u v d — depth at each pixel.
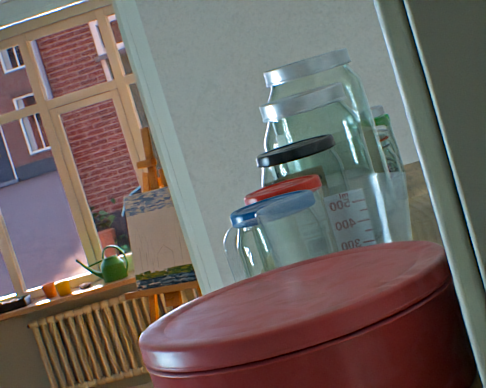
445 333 0.684
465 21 0.494
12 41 7.364
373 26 3.077
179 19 3.109
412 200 1.457
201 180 3.174
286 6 3.084
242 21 3.098
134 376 7.647
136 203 6.388
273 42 3.102
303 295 0.708
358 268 0.738
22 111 7.432
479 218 0.507
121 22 3.250
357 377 0.648
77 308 7.525
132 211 6.406
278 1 3.083
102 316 7.551
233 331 0.670
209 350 0.653
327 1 3.075
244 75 3.121
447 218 0.534
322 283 0.726
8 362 7.693
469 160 0.503
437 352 0.675
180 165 3.203
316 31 3.089
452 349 0.687
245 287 0.788
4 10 3.167
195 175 3.173
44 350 7.609
